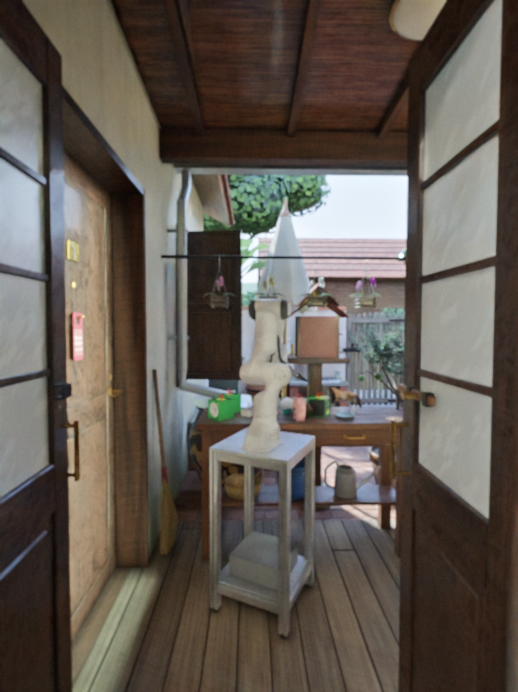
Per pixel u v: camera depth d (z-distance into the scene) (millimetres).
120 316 2051
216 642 1613
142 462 2084
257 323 1798
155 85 2032
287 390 5948
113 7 1611
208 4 1563
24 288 864
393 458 1013
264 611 1788
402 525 1057
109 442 2004
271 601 1664
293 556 1866
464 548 751
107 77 1545
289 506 1620
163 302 2537
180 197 2637
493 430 661
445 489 828
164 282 2566
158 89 2062
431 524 889
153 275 2277
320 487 2458
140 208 2031
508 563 622
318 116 2293
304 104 2184
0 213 780
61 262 1001
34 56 875
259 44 1764
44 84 929
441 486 844
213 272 2978
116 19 1647
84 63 1333
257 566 1751
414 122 984
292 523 2584
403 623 1049
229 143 2411
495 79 681
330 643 1609
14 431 828
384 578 2024
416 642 985
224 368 3001
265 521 2609
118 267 2041
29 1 1003
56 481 977
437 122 894
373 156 2435
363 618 1748
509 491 620
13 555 813
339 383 5526
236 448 1745
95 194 1821
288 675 1462
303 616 1758
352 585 1969
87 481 1743
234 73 1945
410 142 1009
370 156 2434
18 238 841
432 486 884
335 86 2038
